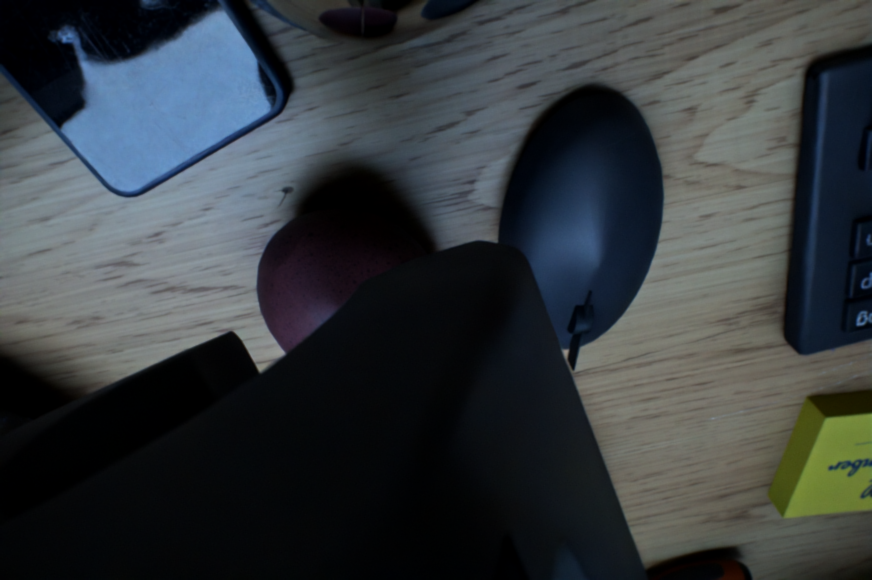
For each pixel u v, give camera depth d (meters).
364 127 0.216
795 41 0.215
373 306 0.072
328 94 0.208
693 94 0.221
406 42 0.202
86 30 0.182
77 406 0.087
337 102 0.210
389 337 0.059
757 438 0.324
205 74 0.192
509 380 0.055
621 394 0.297
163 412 0.099
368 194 0.229
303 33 0.197
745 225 0.253
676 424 0.312
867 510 0.369
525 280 0.070
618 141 0.202
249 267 0.240
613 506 0.082
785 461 0.332
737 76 0.219
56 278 0.234
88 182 0.216
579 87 0.216
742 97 0.224
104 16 0.181
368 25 0.088
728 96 0.223
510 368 0.056
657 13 0.205
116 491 0.051
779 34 0.213
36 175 0.212
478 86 0.212
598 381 0.291
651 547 0.367
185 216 0.226
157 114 0.197
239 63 0.191
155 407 0.098
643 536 0.360
